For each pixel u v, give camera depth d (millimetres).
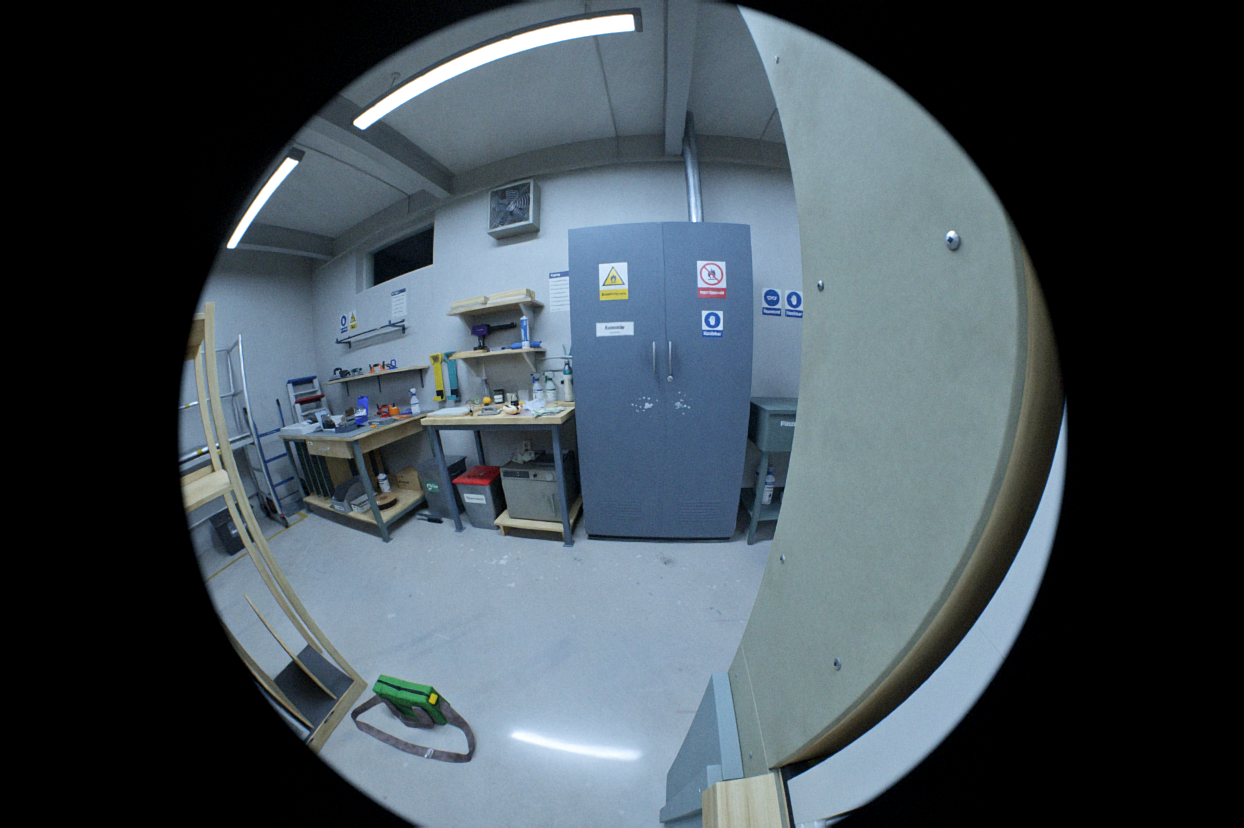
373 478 2268
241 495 364
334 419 1815
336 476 1826
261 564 521
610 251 1292
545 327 1921
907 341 76
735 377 1406
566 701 777
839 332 123
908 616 64
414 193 1656
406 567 1408
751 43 509
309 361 2170
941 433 63
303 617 484
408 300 1955
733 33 469
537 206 1610
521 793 417
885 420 93
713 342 1370
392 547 1574
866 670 76
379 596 1133
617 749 600
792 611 159
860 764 52
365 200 1464
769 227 1537
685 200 1557
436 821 235
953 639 59
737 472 1552
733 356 1377
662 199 1573
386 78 447
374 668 723
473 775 441
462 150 1324
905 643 61
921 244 57
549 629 1115
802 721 106
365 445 1554
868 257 89
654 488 1637
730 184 1477
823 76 56
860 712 79
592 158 1514
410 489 2124
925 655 62
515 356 2005
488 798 375
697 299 1318
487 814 319
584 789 457
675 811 214
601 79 884
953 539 53
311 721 322
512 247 1769
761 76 730
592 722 699
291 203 943
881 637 75
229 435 1190
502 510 1968
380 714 539
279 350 1738
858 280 100
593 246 1292
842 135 72
